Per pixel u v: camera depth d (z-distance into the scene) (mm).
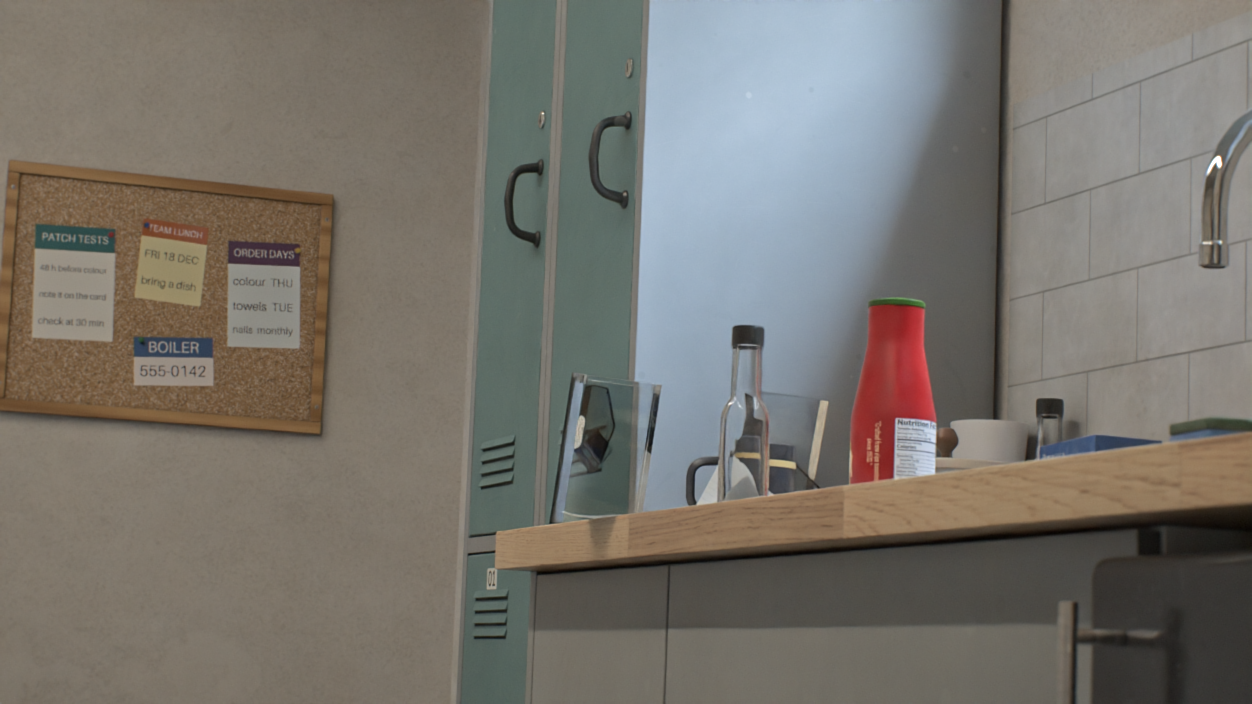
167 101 4896
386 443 4978
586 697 2548
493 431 3303
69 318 4774
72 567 4739
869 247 2954
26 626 4699
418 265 5040
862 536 1901
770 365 2894
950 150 3006
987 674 1787
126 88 4871
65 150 4817
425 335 5030
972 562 1821
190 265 4866
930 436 2387
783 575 2126
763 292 2900
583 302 3014
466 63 5121
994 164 3025
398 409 4994
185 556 4816
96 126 4843
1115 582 1565
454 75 5109
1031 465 1673
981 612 1803
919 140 2992
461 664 3350
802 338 2911
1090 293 2817
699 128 2894
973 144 3017
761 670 2152
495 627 3228
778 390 2894
